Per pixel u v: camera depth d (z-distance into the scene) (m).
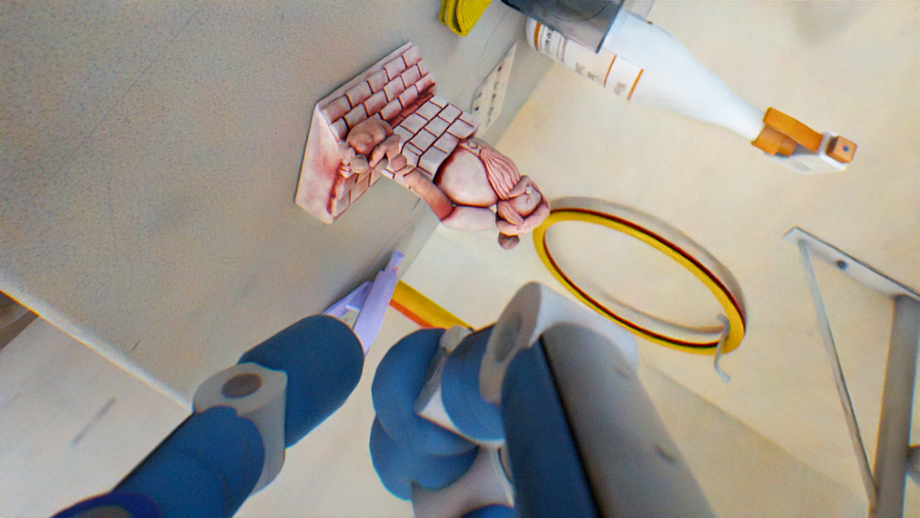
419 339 0.125
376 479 1.224
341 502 1.192
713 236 0.985
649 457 0.063
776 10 0.660
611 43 0.507
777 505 1.314
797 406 1.220
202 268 0.243
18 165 0.145
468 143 0.294
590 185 1.066
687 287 1.129
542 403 0.074
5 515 1.102
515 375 0.083
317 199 0.281
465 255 1.536
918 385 0.972
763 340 1.119
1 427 1.177
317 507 1.182
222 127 0.210
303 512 1.174
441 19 0.342
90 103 0.155
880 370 0.997
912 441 1.090
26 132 0.142
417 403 0.115
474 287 1.491
